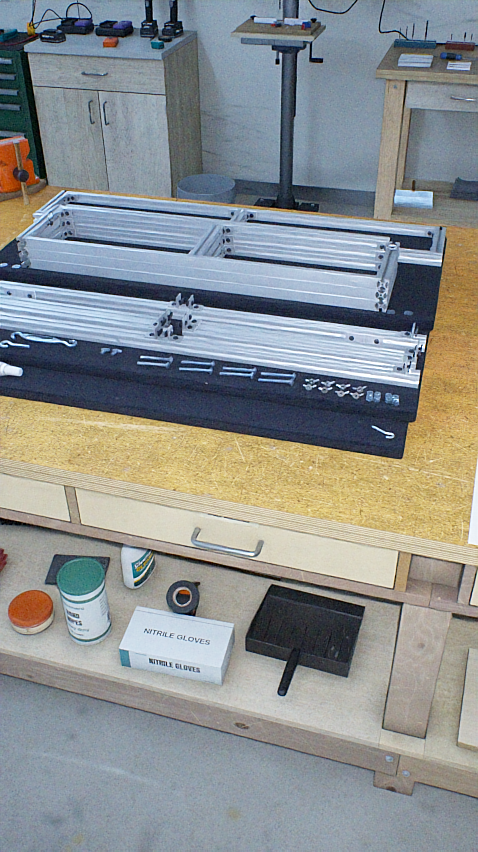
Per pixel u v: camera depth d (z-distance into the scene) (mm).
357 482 1357
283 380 1508
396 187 4446
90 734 1970
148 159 4324
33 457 1420
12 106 4382
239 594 2014
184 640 1823
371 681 1806
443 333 1751
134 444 1447
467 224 3984
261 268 1703
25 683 2089
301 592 2015
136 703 1863
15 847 1753
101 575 1818
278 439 1449
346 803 1824
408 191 4241
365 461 1402
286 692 1722
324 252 1847
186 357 1593
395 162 3905
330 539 1379
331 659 1850
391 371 1498
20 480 1519
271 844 1753
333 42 4218
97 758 1919
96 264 1812
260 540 1427
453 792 1843
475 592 1354
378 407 1450
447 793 1841
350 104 4375
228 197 3934
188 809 1817
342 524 1282
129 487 1372
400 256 1874
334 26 4172
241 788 1855
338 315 1697
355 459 1406
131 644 1815
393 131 3824
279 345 1580
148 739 1957
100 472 1385
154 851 1743
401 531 1262
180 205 2117
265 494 1335
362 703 1761
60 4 4505
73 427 1490
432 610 1463
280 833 1772
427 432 1467
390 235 1997
